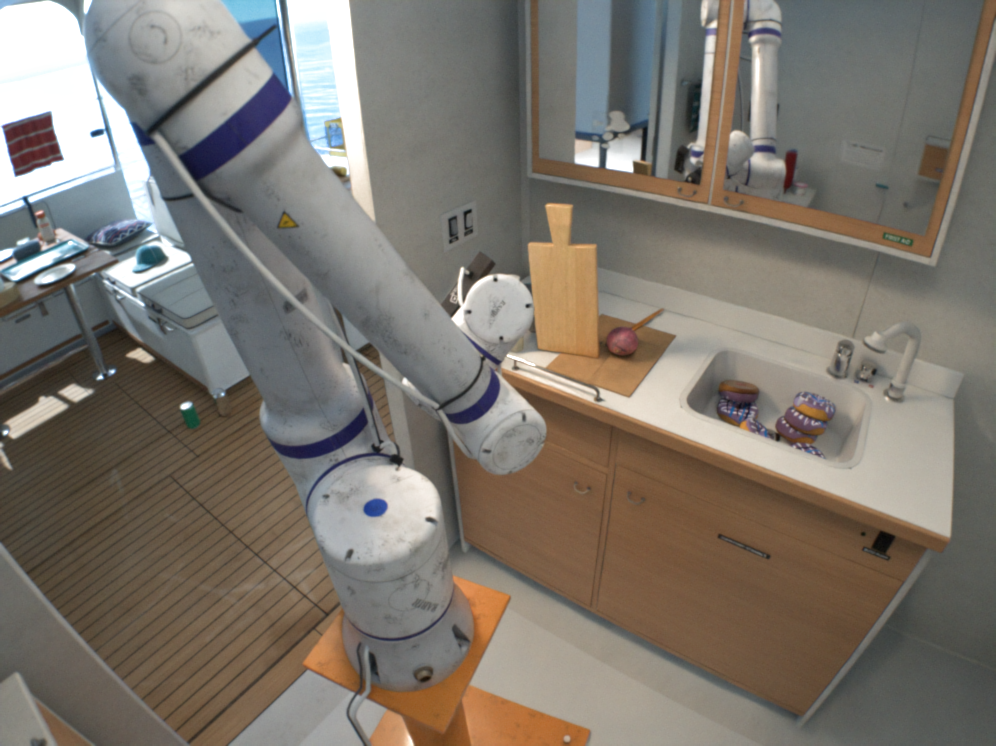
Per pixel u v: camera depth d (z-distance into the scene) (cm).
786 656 124.5
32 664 79.0
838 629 111.2
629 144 123.5
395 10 104.4
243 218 56.0
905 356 112.1
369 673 72.8
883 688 140.4
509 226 162.5
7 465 225.8
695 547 125.4
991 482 119.0
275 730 139.1
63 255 244.6
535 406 134.4
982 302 104.6
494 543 176.7
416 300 58.0
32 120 288.7
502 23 131.3
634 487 127.9
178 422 252.8
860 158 96.6
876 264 115.8
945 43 78.3
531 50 125.8
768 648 126.9
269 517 205.1
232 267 57.9
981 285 103.3
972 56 76.8
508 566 186.5
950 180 88.6
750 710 140.8
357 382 69.3
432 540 64.8
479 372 67.0
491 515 169.5
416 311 58.1
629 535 136.9
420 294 58.6
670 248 145.0
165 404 264.7
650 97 115.3
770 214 112.8
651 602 144.7
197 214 53.8
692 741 135.1
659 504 125.7
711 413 134.4
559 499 146.2
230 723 139.7
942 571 137.4
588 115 125.7
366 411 71.9
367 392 77.8
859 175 98.2
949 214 91.3
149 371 289.8
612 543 142.2
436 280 143.2
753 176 110.9
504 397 71.9
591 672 154.0
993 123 88.5
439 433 165.9
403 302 56.7
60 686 84.3
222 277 58.4
